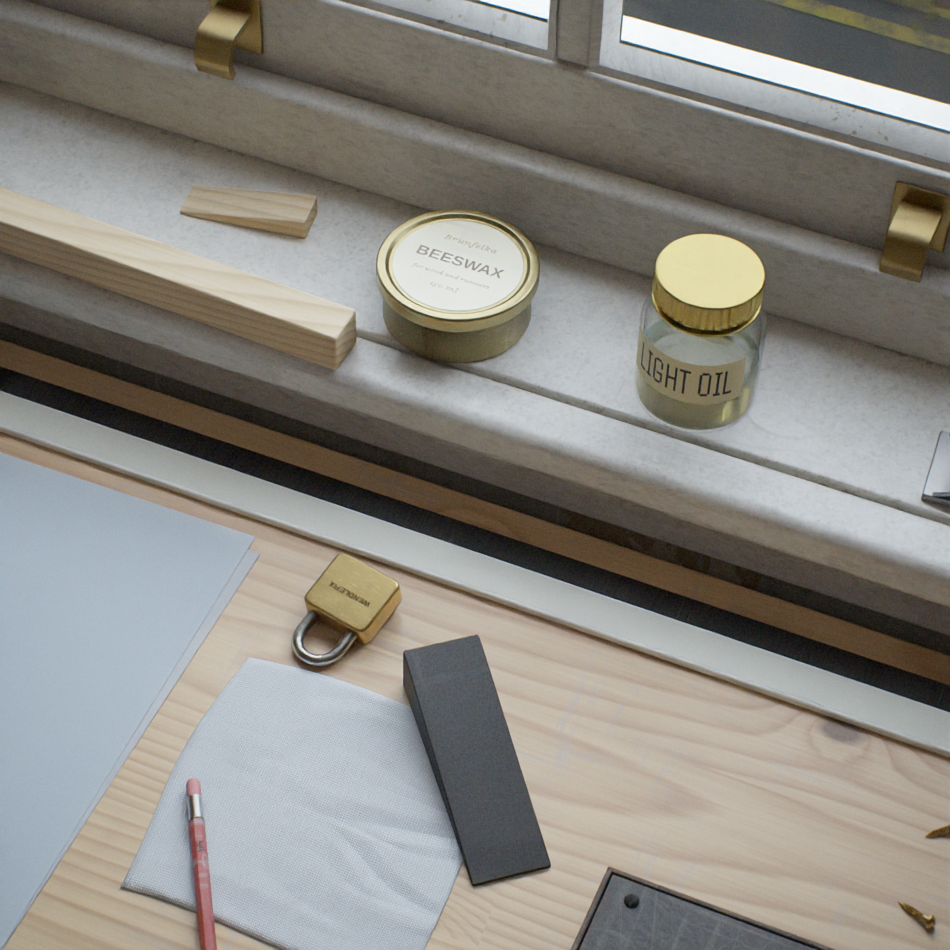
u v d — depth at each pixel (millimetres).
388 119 1358
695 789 1203
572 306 1339
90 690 1233
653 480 1256
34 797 1188
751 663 1251
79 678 1238
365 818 1186
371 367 1303
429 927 1145
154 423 1357
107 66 1410
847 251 1293
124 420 1358
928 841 1186
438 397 1289
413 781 1202
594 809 1194
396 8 1326
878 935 1149
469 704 1208
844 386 1302
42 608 1268
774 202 1308
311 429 1401
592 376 1302
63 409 1363
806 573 1293
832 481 1256
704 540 1308
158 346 1342
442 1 1325
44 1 1426
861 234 1299
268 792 1195
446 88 1346
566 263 1362
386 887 1160
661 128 1303
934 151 1252
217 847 1173
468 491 1383
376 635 1264
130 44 1398
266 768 1205
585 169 1333
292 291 1305
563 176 1329
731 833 1186
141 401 1374
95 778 1197
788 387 1300
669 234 1324
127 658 1247
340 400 1309
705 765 1213
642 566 1300
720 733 1227
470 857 1167
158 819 1183
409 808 1191
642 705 1238
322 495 1324
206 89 1390
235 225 1377
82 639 1255
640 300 1343
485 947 1140
